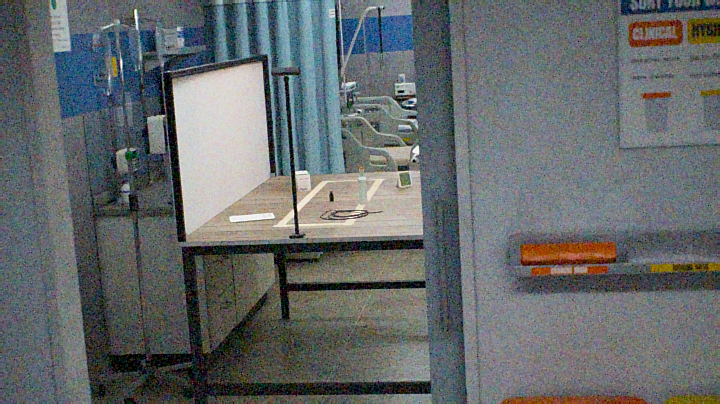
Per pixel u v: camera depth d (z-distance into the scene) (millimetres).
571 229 2926
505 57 2871
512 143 2908
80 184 5492
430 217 3031
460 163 2930
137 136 6331
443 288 3007
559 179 2908
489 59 2878
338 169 7656
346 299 7027
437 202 2998
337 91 7565
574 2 2822
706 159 2845
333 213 5141
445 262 2999
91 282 5588
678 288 2914
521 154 2910
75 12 5506
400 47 12606
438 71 2957
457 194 3009
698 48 2792
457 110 2906
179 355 5738
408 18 12535
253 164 6103
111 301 5717
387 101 12737
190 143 4930
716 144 2835
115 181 5959
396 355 5804
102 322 5715
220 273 5861
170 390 5461
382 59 11652
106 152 5843
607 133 2869
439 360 3100
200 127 5097
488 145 2918
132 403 5210
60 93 5289
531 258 2861
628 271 2821
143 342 5732
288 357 5883
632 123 2848
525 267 2857
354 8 12313
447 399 3117
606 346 2969
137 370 5676
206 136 5191
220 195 5399
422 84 2969
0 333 3217
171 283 5652
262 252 4662
